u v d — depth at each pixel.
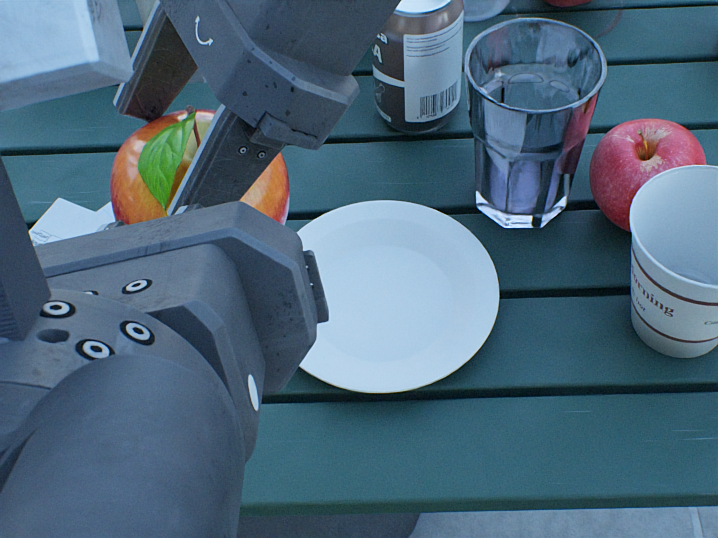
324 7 0.342
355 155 0.734
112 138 0.759
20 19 0.171
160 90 0.429
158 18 0.405
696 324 0.570
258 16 0.340
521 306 0.644
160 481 0.137
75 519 0.124
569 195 0.699
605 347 0.621
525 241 0.676
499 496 0.565
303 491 0.573
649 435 0.583
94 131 0.764
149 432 0.145
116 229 0.298
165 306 0.243
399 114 0.721
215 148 0.368
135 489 0.132
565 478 0.569
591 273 0.657
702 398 0.596
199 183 0.377
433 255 0.667
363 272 0.665
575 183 0.705
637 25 0.805
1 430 0.170
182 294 0.247
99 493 0.129
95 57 0.172
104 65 0.177
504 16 0.821
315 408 0.606
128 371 0.158
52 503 0.127
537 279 0.656
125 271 0.271
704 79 0.763
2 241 0.195
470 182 0.711
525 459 0.578
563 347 0.623
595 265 0.661
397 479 0.575
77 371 0.163
